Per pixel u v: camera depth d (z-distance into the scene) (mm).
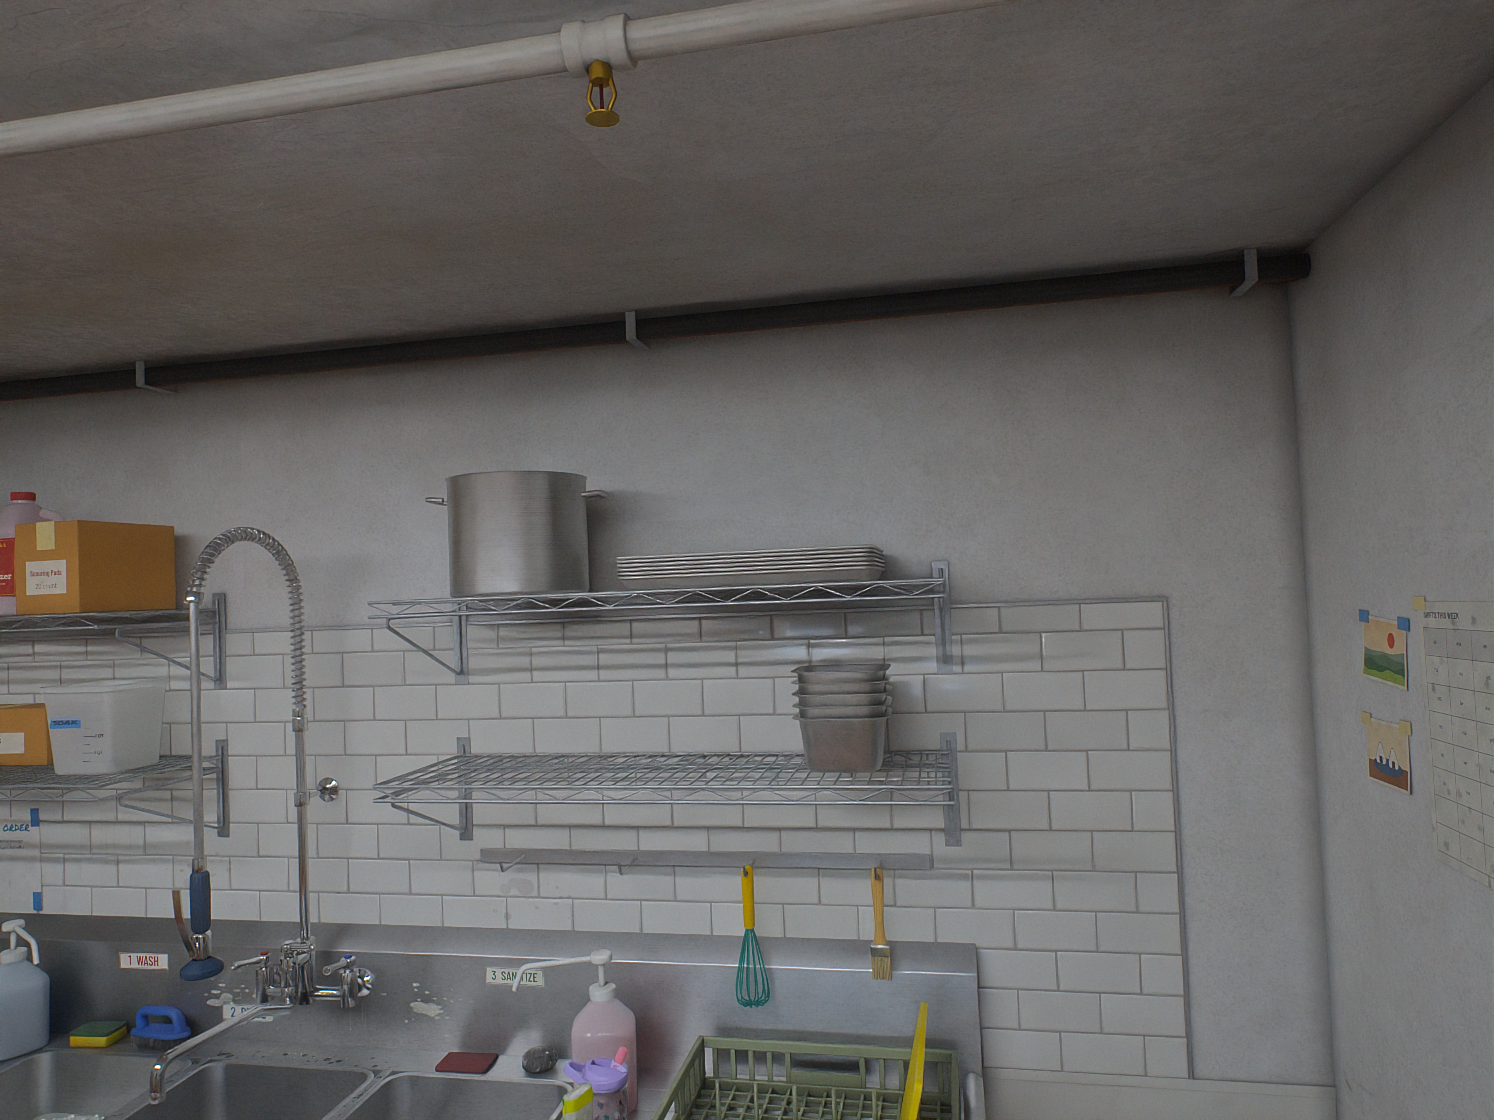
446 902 2149
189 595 1825
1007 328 1943
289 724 2237
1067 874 1891
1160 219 1572
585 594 1735
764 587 1671
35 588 2017
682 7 948
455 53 917
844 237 1595
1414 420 1379
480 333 2082
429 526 2184
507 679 2132
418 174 1297
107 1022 2229
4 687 2397
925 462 1969
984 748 1927
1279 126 1258
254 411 2281
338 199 1366
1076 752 1894
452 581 1868
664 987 1994
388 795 1805
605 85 905
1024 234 1615
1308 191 1479
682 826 2048
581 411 2118
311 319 1931
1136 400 1891
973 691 1934
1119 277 1789
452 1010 2085
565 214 1452
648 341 2057
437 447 2185
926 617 1956
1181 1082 1841
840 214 1496
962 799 1933
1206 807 1849
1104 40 1039
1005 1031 1907
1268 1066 1817
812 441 2015
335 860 2205
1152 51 1065
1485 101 1171
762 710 2018
